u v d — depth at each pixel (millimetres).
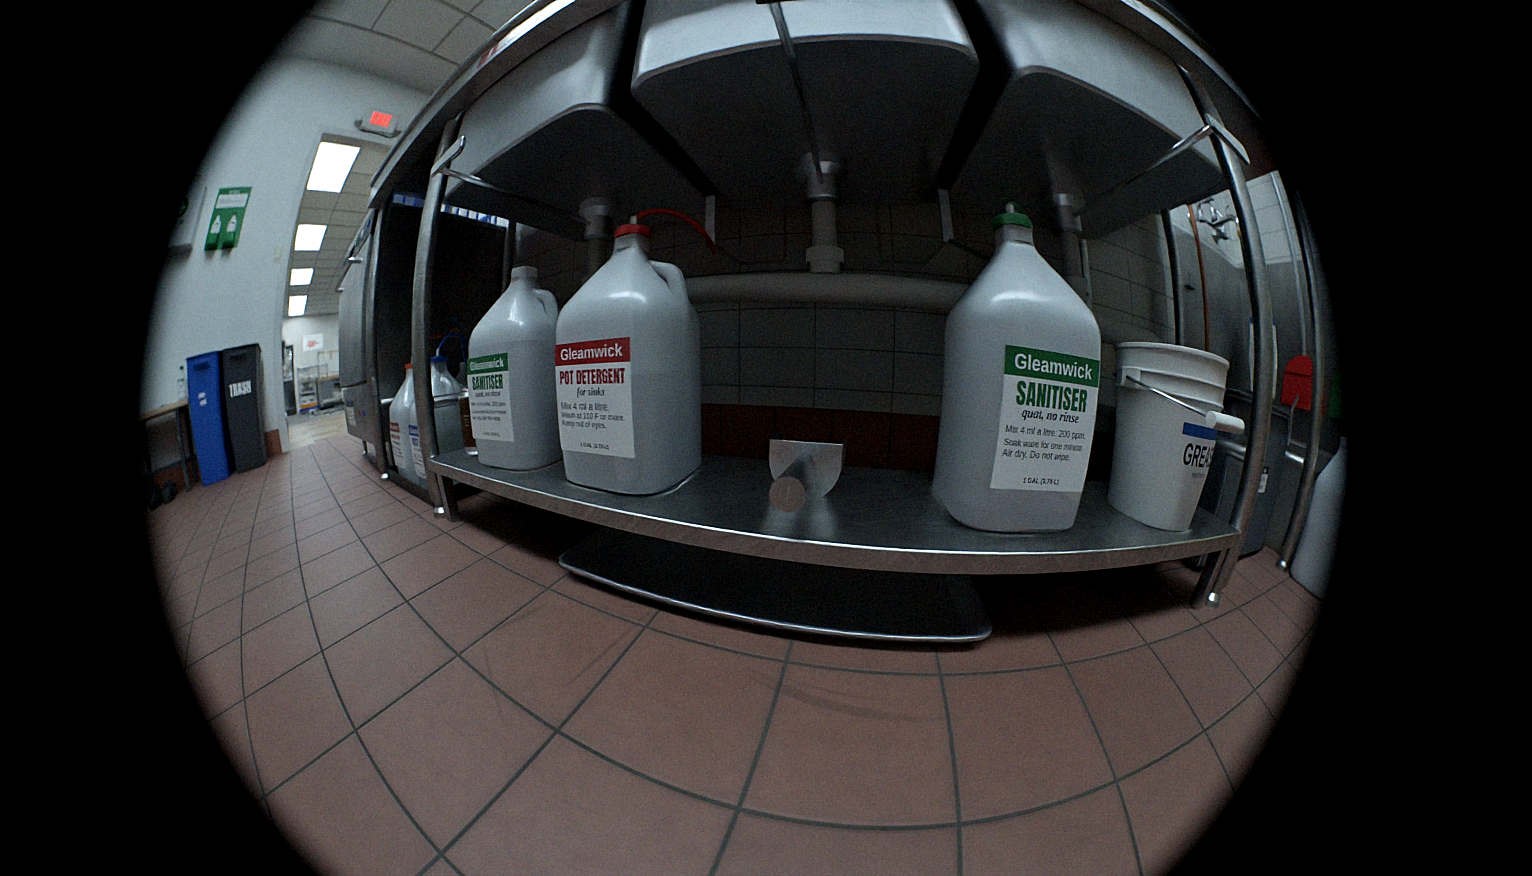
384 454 630
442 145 339
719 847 110
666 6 200
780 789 154
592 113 290
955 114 253
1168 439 171
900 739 181
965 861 67
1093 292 558
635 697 231
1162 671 108
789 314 841
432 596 293
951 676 232
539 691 216
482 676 211
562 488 374
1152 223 392
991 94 205
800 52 208
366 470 695
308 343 4397
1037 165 283
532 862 70
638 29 265
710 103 303
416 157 375
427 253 399
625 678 251
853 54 199
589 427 354
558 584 376
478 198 417
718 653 291
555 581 381
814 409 865
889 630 306
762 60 225
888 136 341
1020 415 227
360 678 135
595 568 418
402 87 753
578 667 254
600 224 563
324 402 4209
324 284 3331
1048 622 258
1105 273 527
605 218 566
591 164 416
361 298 528
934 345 748
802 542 273
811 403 870
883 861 88
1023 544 229
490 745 147
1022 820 76
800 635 315
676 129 356
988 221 628
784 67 234
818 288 480
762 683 255
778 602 367
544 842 88
